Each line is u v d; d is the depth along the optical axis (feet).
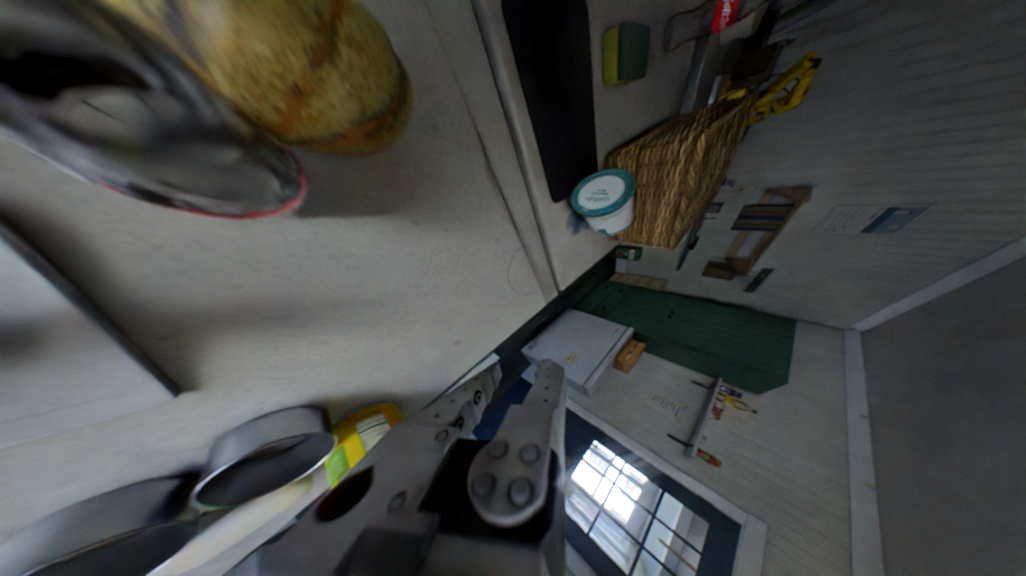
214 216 0.240
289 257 0.510
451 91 0.599
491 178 0.798
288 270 0.518
